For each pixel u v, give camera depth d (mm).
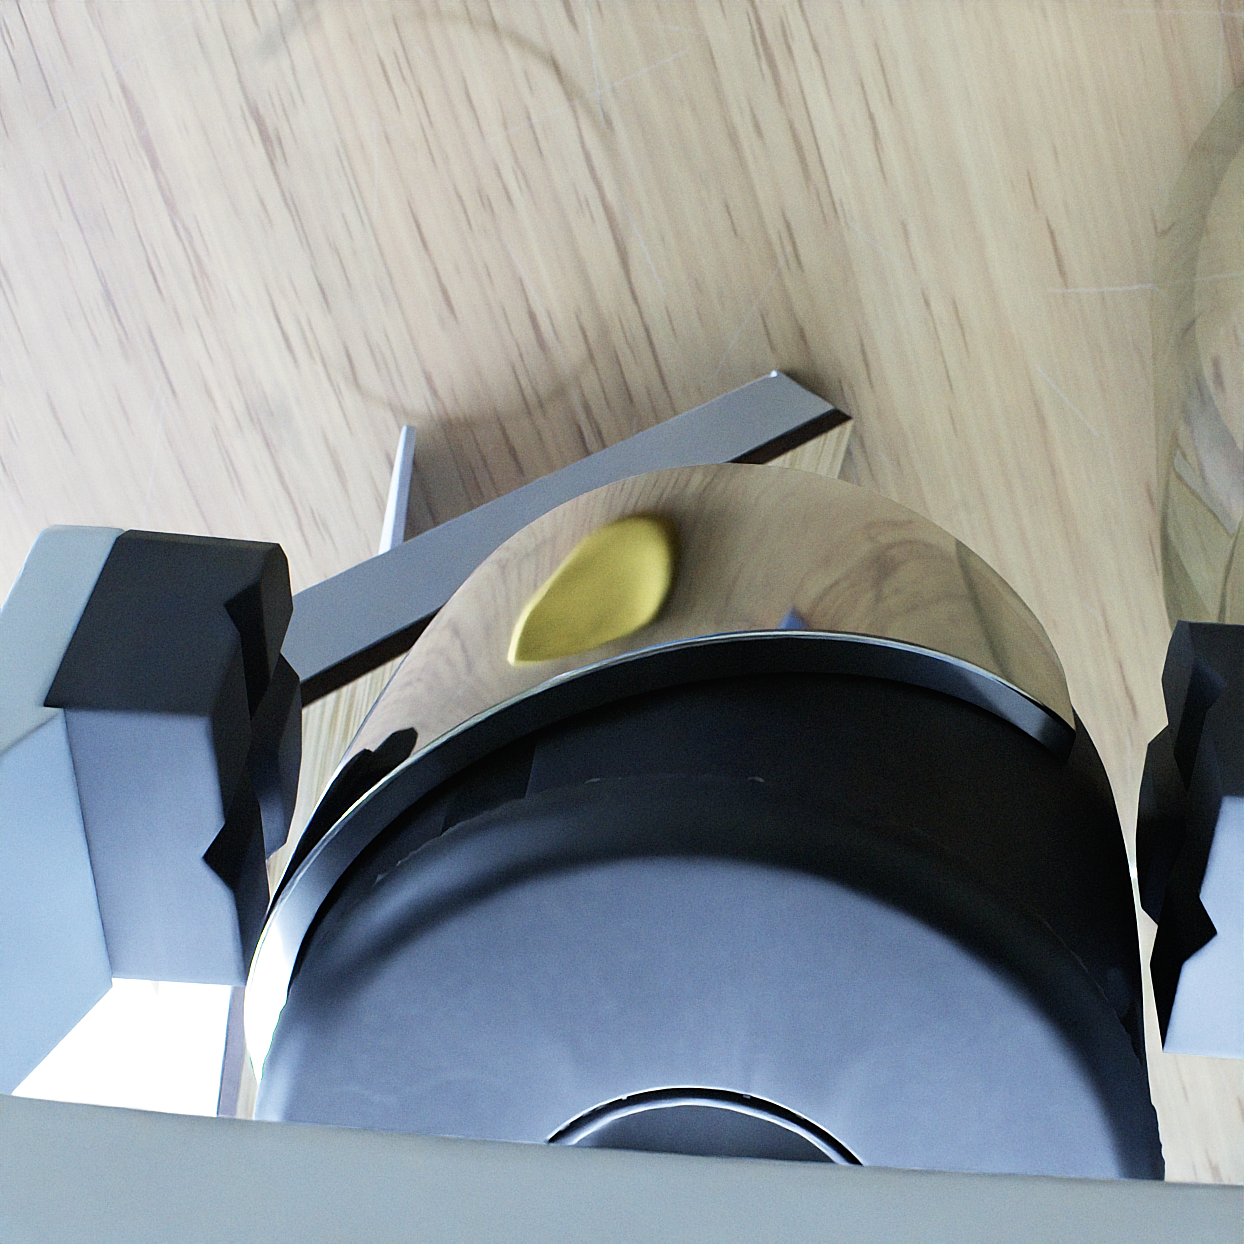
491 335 314
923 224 301
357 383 320
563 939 94
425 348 316
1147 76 288
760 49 290
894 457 320
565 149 299
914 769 100
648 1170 72
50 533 108
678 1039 97
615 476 269
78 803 101
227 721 102
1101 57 287
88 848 103
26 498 334
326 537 334
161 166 304
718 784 93
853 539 114
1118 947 109
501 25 291
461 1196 69
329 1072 97
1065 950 98
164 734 99
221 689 101
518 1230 68
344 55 294
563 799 93
